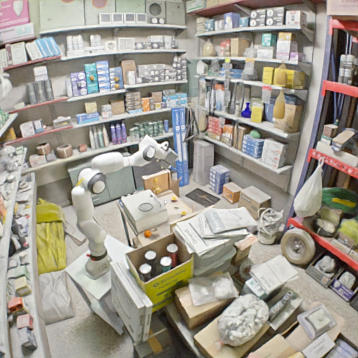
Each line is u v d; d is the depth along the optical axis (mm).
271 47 1812
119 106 2743
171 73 2787
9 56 1622
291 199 2517
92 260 1326
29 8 1652
